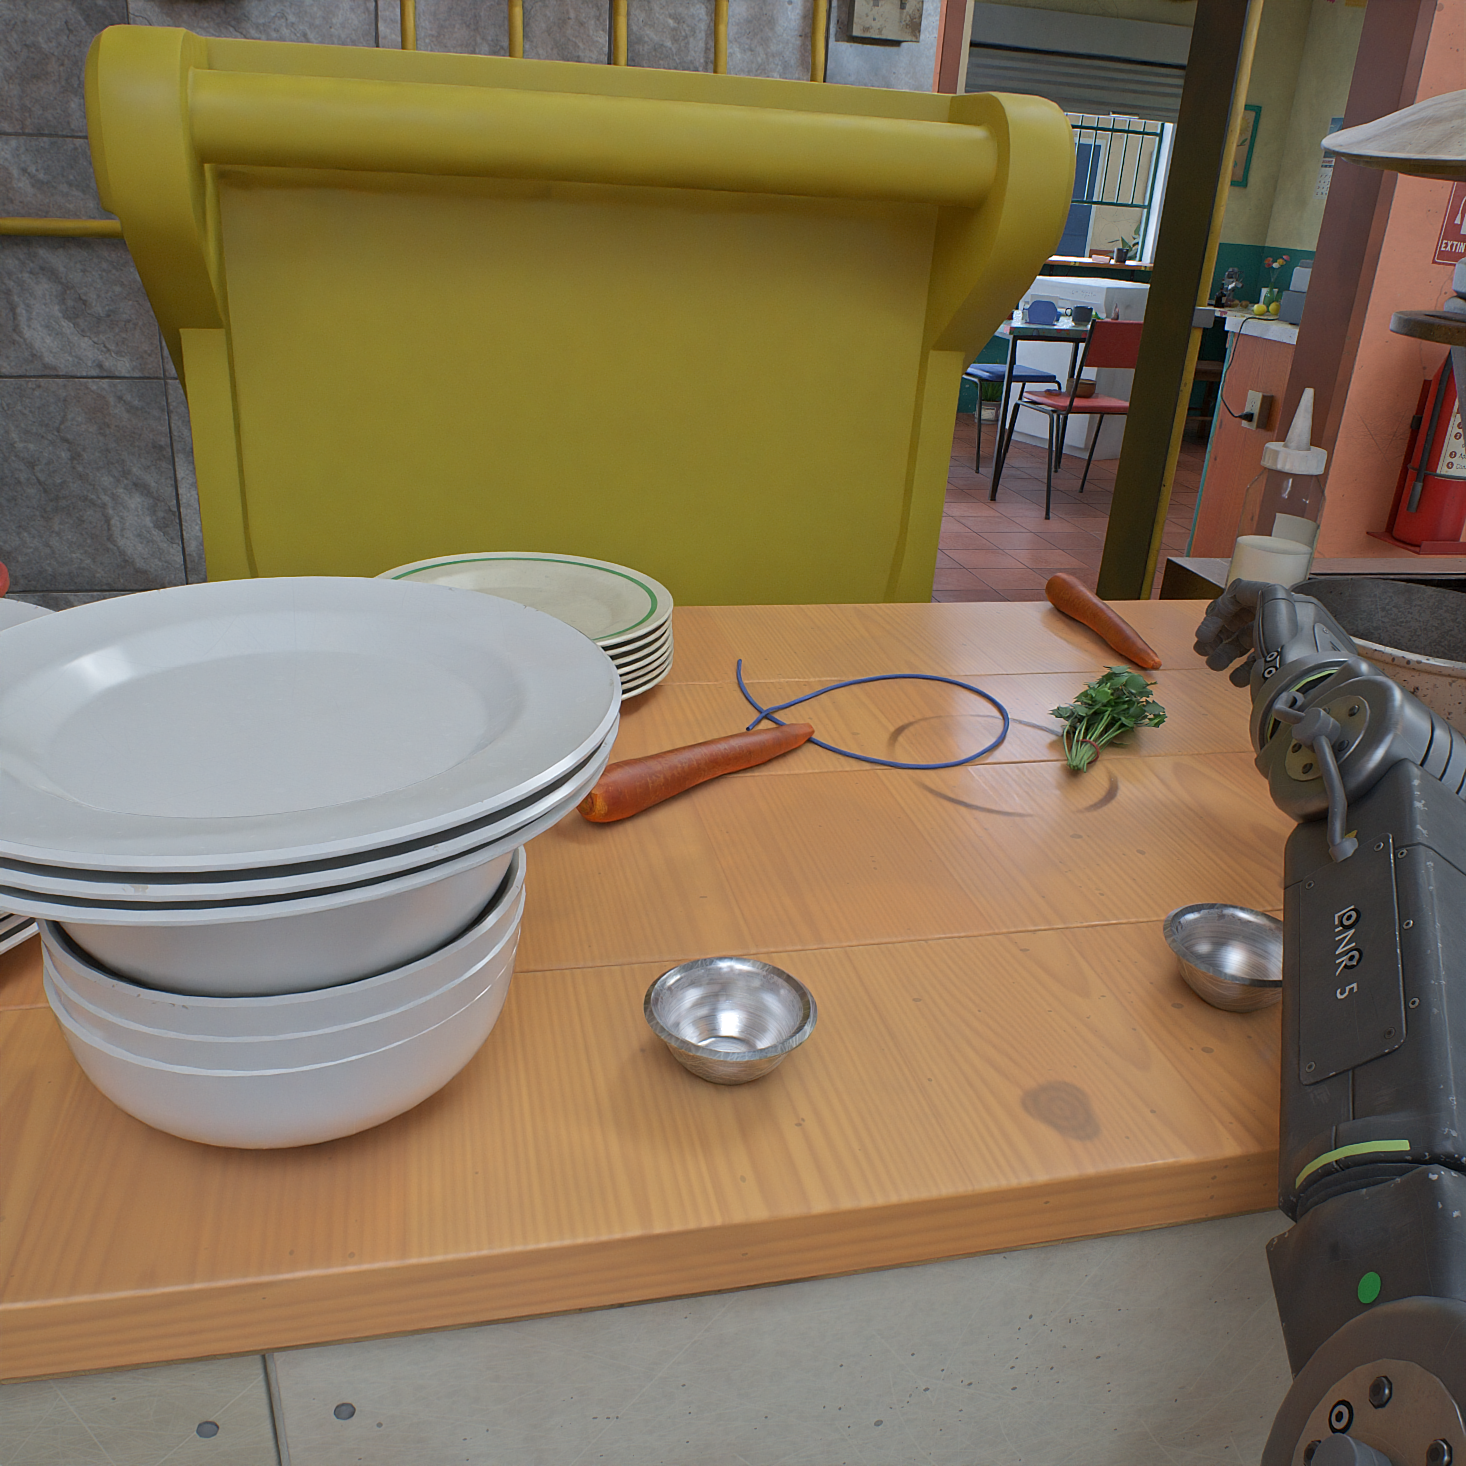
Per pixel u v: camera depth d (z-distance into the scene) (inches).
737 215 46.46
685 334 47.89
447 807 12.91
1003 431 211.46
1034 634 37.48
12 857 11.61
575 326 46.84
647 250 46.27
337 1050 14.24
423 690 17.00
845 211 47.27
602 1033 18.76
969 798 26.91
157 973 13.67
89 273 74.85
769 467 50.90
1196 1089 18.31
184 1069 14.00
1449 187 92.25
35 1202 14.98
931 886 23.37
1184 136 49.59
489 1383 16.25
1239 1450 20.93
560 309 46.46
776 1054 16.93
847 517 52.59
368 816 12.75
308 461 46.71
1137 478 54.18
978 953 21.35
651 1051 18.43
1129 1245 17.99
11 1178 15.30
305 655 17.94
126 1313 13.96
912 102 46.12
